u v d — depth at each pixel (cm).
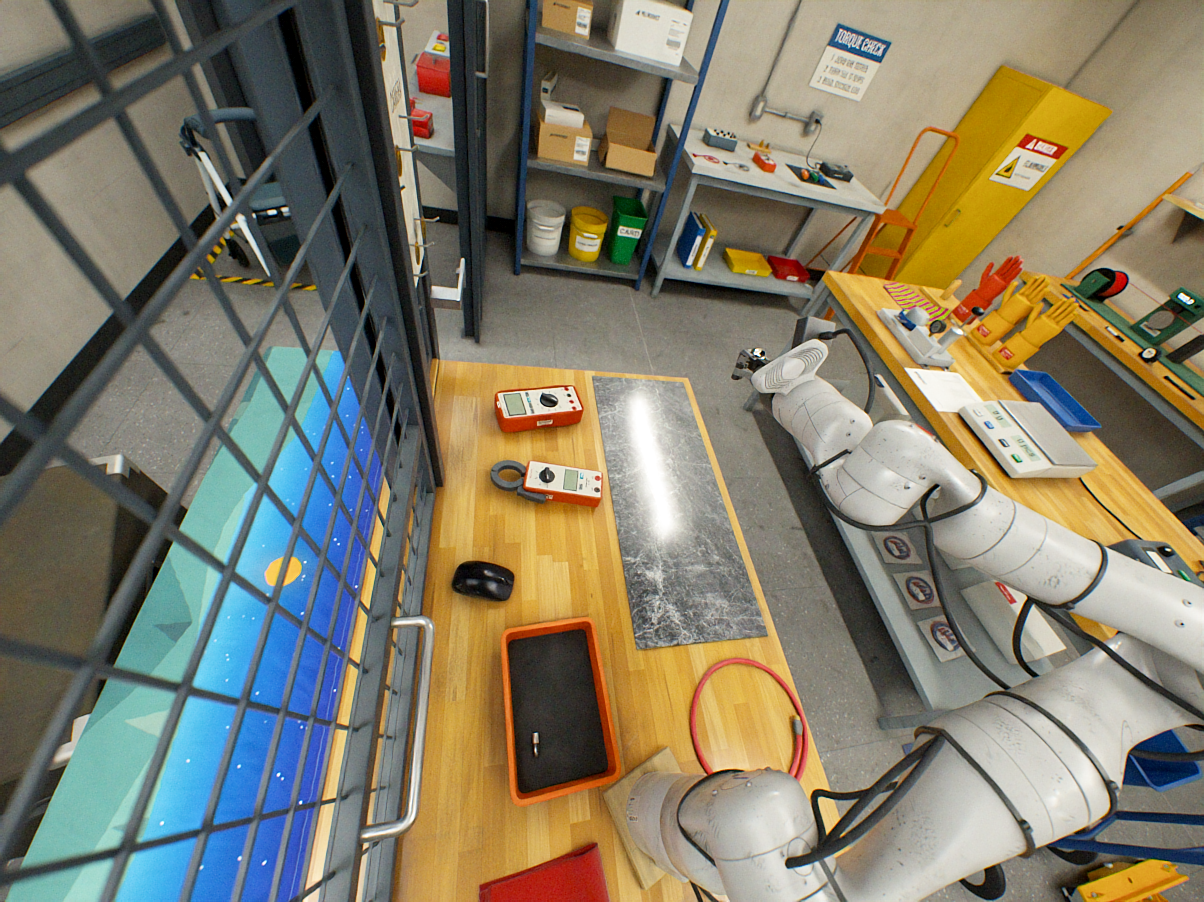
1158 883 142.1
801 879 29.5
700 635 73.2
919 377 152.6
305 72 31.0
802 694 165.1
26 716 63.1
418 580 65.8
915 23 250.8
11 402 10.4
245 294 224.6
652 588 76.3
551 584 73.0
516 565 73.6
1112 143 265.2
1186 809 171.1
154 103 205.2
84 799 46.3
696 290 333.2
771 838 30.7
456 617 66.5
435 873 49.3
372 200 36.0
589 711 62.3
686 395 109.9
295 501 71.5
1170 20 240.3
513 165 285.9
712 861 36.9
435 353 97.6
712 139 262.2
